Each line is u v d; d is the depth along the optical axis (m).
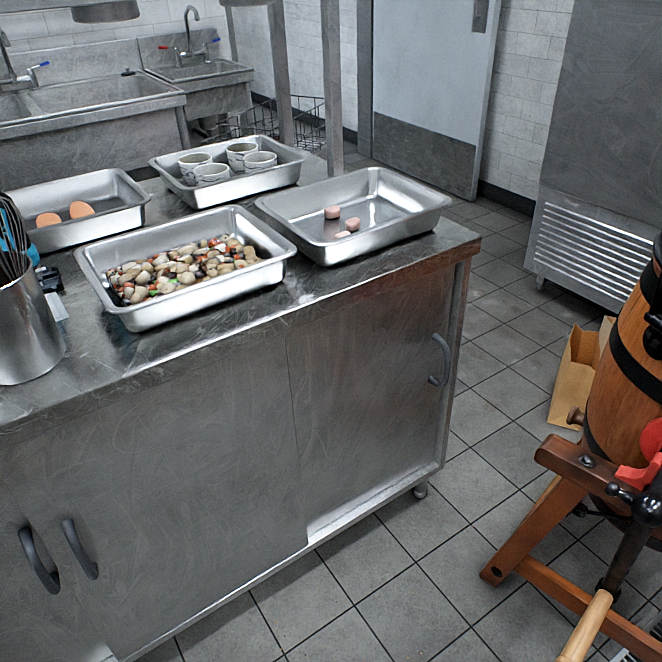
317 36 4.135
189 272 0.915
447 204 1.042
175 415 0.885
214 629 1.309
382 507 1.566
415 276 1.018
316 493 1.265
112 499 0.898
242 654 1.261
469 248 1.068
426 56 3.124
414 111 3.370
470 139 3.064
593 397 1.120
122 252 0.995
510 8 2.704
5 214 0.873
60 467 0.810
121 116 2.301
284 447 1.083
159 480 0.936
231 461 1.015
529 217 3.056
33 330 0.744
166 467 0.930
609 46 1.737
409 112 3.412
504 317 2.293
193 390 0.881
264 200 1.100
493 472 1.649
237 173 1.389
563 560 1.414
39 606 0.951
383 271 0.975
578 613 1.201
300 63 4.464
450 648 1.253
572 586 1.200
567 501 1.050
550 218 2.169
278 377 0.976
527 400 1.891
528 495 1.578
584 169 1.962
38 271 1.026
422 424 1.382
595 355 1.773
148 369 0.786
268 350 0.931
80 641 1.056
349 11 3.724
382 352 1.145
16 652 0.974
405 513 1.547
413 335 1.177
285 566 1.302
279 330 0.892
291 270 0.992
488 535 1.480
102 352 0.817
